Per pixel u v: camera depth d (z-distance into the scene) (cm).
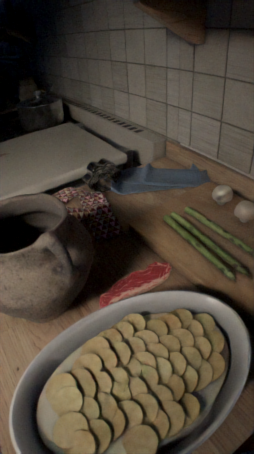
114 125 95.1
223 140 65.8
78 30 101.8
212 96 62.8
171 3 48.4
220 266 44.5
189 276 45.8
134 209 63.7
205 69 61.0
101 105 111.0
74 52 112.2
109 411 27.4
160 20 50.0
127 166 85.3
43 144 89.9
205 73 62.1
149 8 46.8
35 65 162.9
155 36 69.3
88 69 107.8
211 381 29.6
